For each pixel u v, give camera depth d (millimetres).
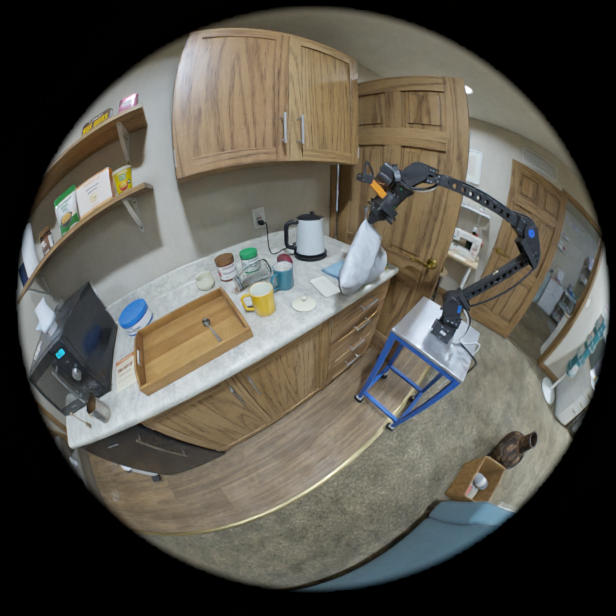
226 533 300
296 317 613
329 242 1117
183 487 522
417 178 366
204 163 372
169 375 377
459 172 480
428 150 539
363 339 1162
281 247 1063
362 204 1021
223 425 642
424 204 711
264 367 614
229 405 594
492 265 1313
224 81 207
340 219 1228
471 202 1314
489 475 362
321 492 667
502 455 379
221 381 451
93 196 209
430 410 1039
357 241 520
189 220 661
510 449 354
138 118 163
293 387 869
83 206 187
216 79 186
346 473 768
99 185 209
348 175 982
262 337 546
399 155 663
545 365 822
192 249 742
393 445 884
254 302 573
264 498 610
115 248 450
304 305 637
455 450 719
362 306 830
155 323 525
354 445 923
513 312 1251
